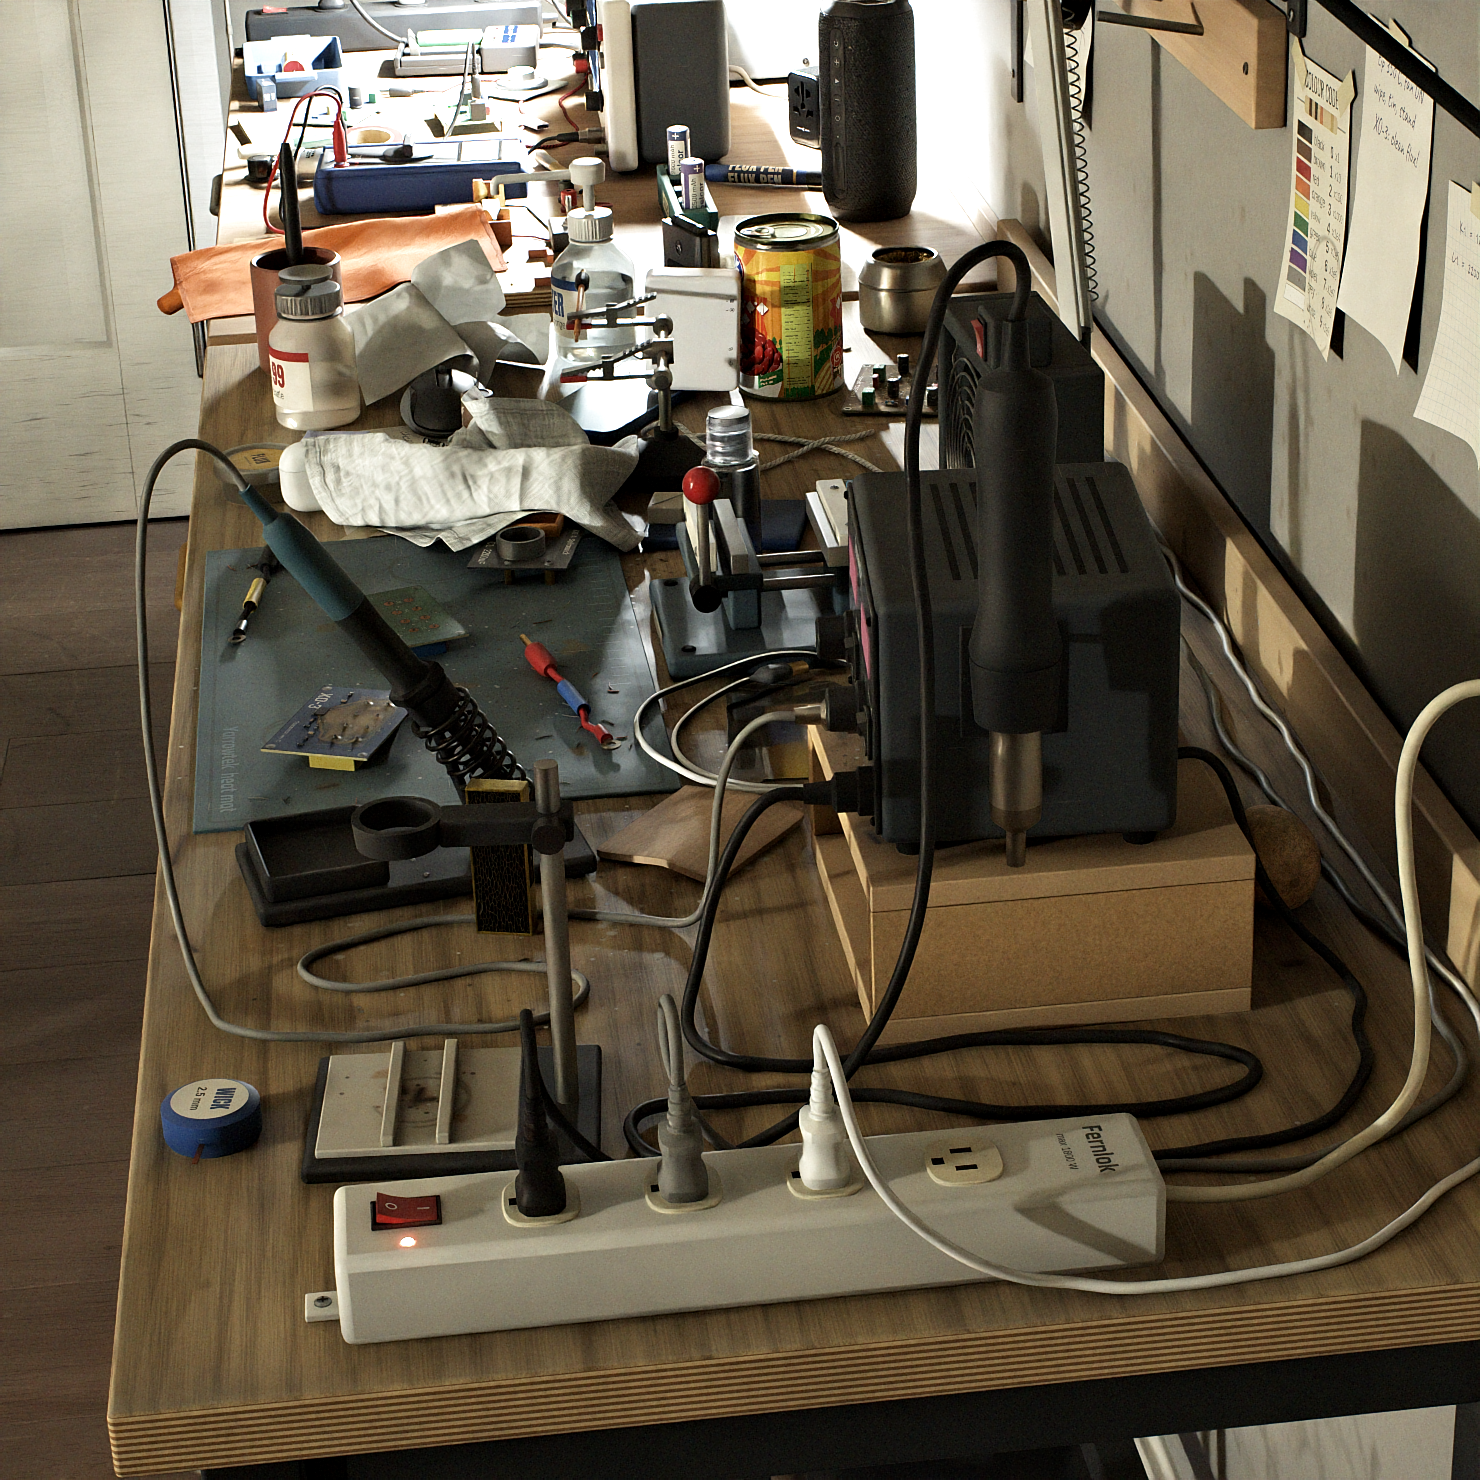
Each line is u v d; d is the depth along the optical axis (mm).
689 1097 1316
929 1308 1263
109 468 4346
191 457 4353
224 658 1869
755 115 3002
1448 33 1476
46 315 4255
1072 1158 1282
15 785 3643
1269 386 1831
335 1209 1272
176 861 1639
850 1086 1417
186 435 4339
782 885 1593
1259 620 1784
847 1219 1254
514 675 1832
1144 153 2084
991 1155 1284
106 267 4237
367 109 3034
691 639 1841
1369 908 1549
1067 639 1394
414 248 2570
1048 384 1302
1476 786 1525
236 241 2678
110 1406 1225
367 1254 1239
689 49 2765
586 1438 1273
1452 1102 1387
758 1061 1429
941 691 1402
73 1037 3119
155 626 4054
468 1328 1253
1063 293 2036
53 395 4296
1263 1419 1308
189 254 2606
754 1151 1296
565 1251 1244
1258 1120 1380
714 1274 1256
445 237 2579
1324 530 1744
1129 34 2097
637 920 1559
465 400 2101
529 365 2351
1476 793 1526
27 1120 2981
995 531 1321
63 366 4282
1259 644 1788
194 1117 1379
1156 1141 1367
